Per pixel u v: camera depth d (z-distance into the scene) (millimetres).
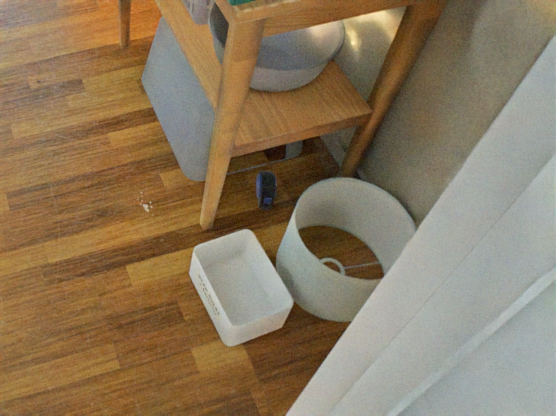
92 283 1259
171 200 1377
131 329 1197
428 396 372
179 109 1391
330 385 501
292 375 1135
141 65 1642
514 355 296
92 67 1643
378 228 1241
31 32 1736
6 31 1742
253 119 1151
